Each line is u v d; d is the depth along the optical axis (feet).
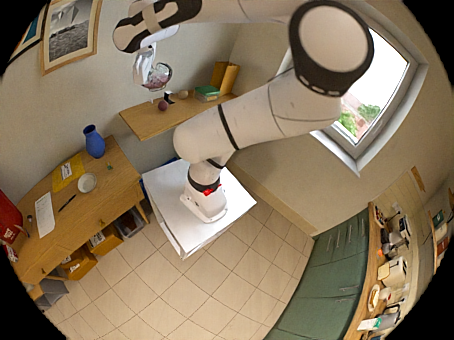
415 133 1.260
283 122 0.708
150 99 2.566
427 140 0.949
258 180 5.274
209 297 2.816
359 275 1.560
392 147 1.924
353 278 1.653
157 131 2.130
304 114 0.620
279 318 2.466
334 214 3.829
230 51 3.385
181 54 2.405
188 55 2.552
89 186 1.524
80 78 1.158
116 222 3.185
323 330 0.973
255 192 5.609
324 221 4.200
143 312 1.933
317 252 3.777
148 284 2.586
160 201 1.787
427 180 1.084
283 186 4.696
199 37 2.362
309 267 3.499
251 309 2.720
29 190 0.816
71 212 1.177
